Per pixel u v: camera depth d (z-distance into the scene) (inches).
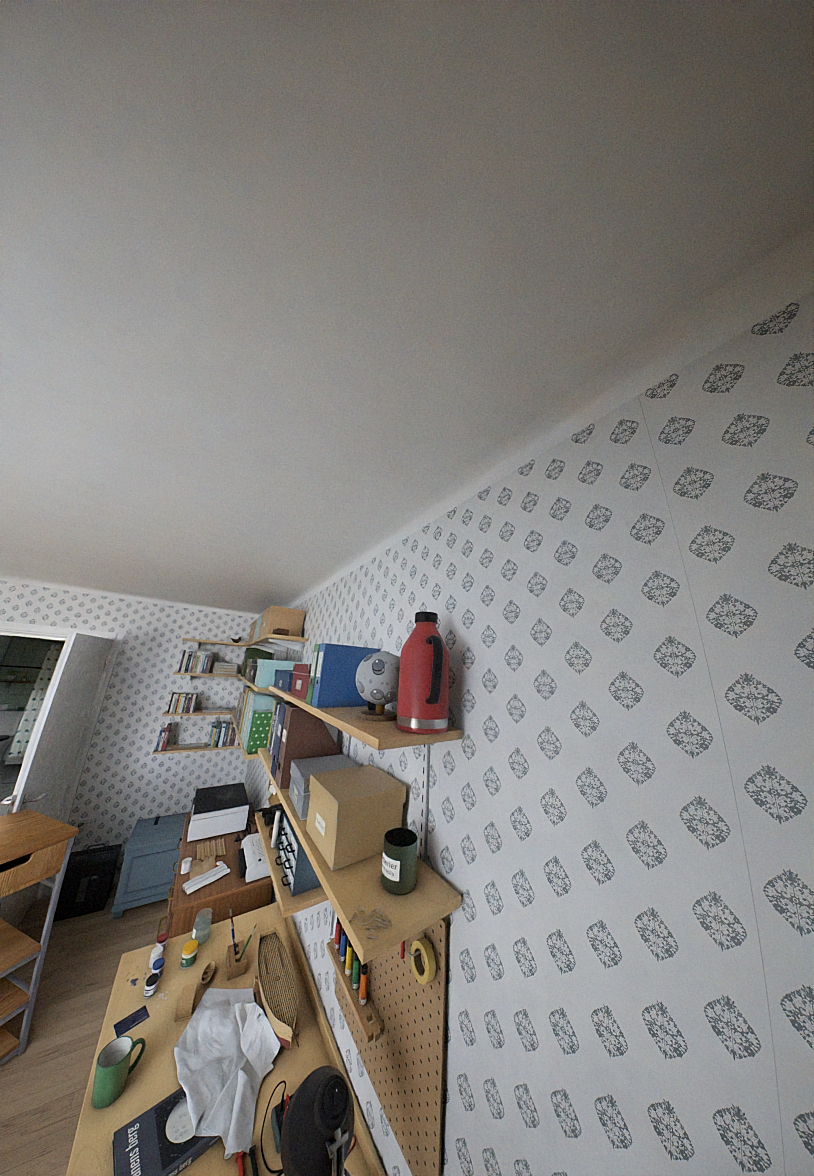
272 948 39.55
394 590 41.38
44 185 11.62
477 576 27.99
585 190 11.60
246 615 124.88
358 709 33.48
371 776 30.94
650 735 14.71
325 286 15.56
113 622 98.43
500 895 19.30
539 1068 14.89
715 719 12.85
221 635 117.71
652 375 18.06
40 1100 37.64
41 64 8.60
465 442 26.26
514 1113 15.20
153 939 68.49
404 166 11.32
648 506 17.01
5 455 30.22
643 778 14.54
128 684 97.51
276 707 55.87
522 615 22.85
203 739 106.94
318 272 14.96
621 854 14.53
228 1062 27.95
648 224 12.38
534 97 9.47
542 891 17.20
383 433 25.75
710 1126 9.69
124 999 33.15
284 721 42.53
